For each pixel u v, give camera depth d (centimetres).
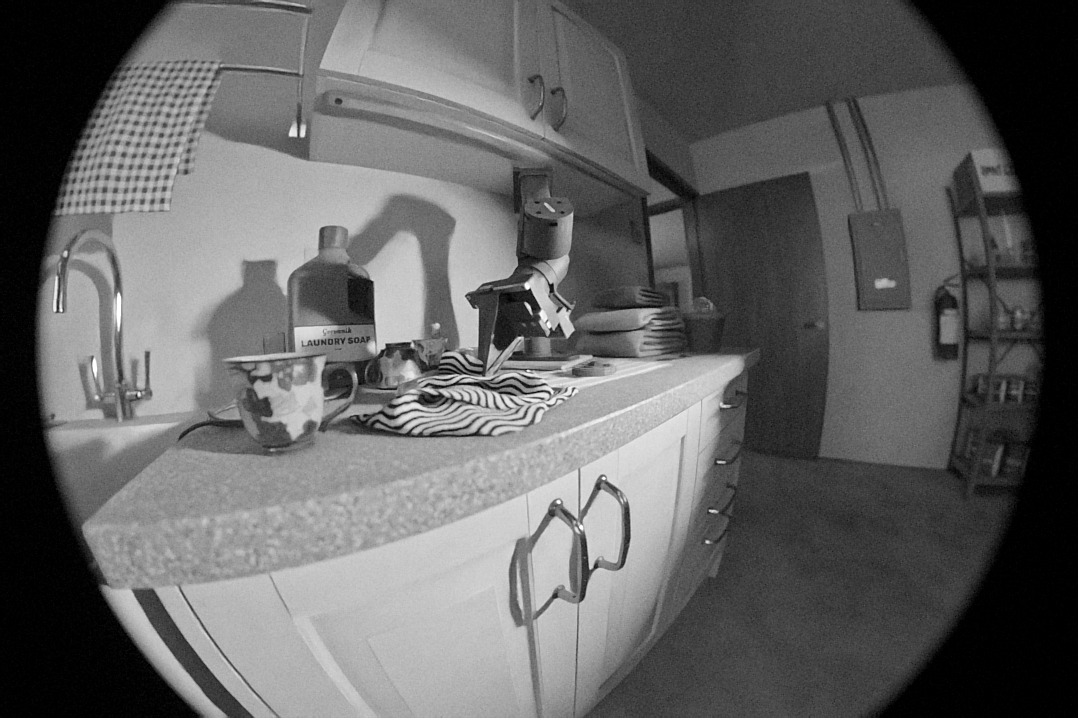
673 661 54.7
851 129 114.3
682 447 49.3
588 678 34.6
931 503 66.1
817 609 53.6
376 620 16.2
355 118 45.2
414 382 37.9
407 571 18.1
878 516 80.1
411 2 37.2
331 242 43.7
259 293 50.5
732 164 191.5
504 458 19.5
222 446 15.9
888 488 94.4
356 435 22.1
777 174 166.0
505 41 53.7
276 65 42.9
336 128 46.5
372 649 15.1
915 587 36.9
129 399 25.6
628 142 86.6
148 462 24.9
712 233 204.4
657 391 35.1
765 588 72.1
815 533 89.7
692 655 55.1
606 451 26.8
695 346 79.0
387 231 70.4
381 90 39.5
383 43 36.2
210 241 41.5
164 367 35.1
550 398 31.1
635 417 29.9
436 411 25.3
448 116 51.0
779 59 100.7
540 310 34.4
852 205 128.4
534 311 35.0
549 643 28.0
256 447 17.0
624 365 58.9
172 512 7.0
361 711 12.7
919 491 78.5
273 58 41.7
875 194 113.8
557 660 29.1
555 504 27.6
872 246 117.0
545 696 27.7
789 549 86.9
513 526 24.7
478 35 48.6
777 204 162.6
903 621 29.7
